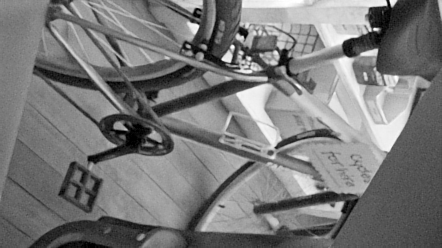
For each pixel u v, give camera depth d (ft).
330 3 5.776
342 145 4.942
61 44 4.343
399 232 0.177
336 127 4.786
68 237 3.904
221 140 5.337
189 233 3.744
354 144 4.886
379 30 3.871
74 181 5.462
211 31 4.197
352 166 5.153
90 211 5.538
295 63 4.314
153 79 4.825
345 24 6.108
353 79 6.716
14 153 5.593
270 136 8.409
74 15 4.190
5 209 5.569
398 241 0.174
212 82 7.736
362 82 6.747
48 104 5.848
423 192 0.172
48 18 4.052
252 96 7.967
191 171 7.666
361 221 0.225
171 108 5.113
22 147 5.656
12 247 5.663
